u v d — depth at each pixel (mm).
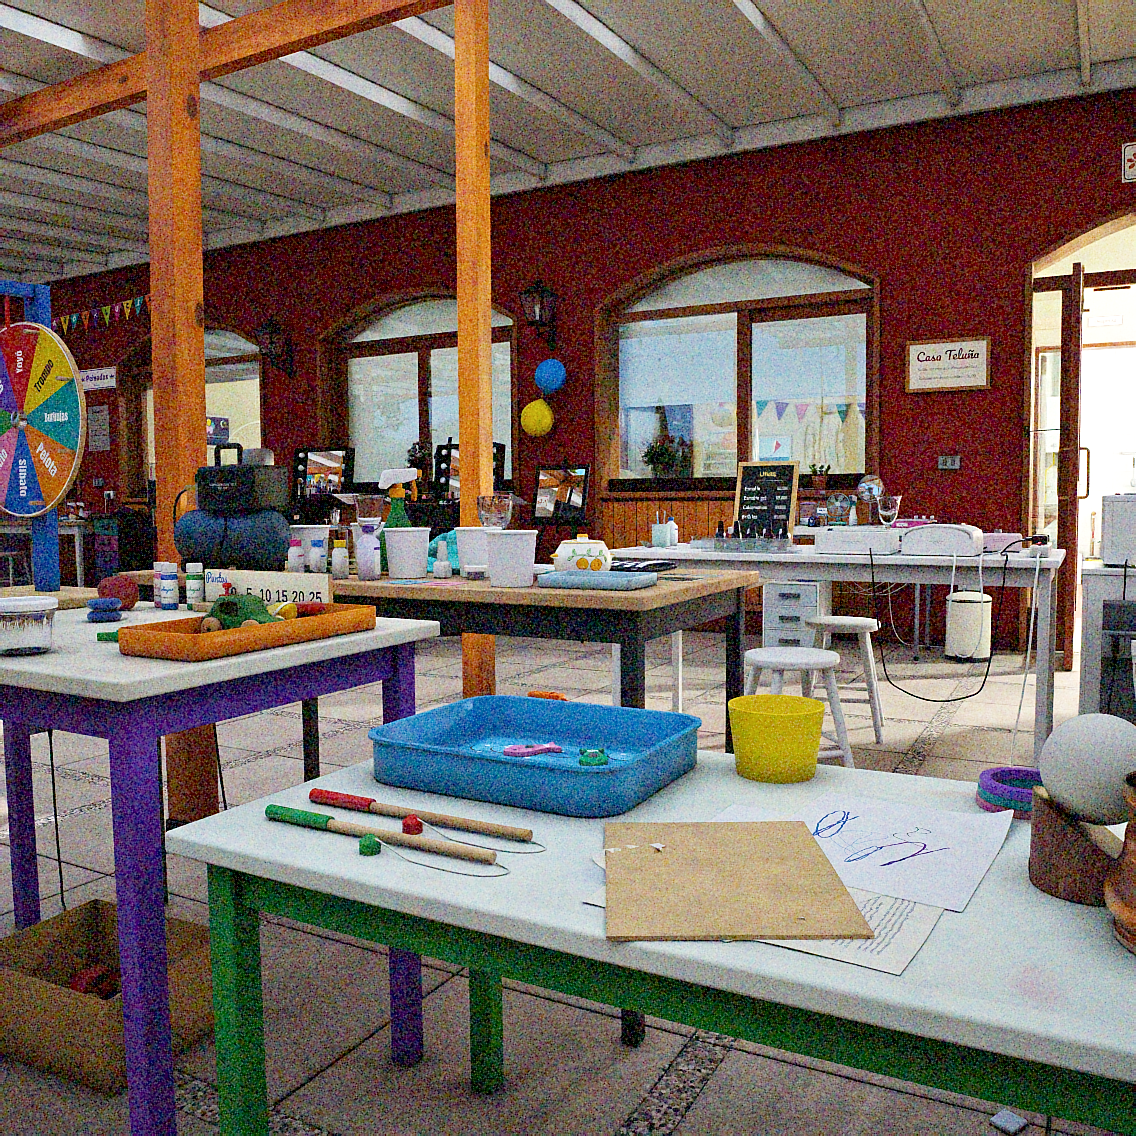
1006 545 3246
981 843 995
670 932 791
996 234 5822
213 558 2140
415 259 7869
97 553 9115
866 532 3146
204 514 2158
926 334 6052
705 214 6686
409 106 5773
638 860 948
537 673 5292
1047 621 2890
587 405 7210
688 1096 1521
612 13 4719
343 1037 1695
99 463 9913
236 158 6454
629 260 6978
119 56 4849
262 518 2072
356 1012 1780
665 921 812
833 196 6268
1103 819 844
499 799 1141
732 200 6589
